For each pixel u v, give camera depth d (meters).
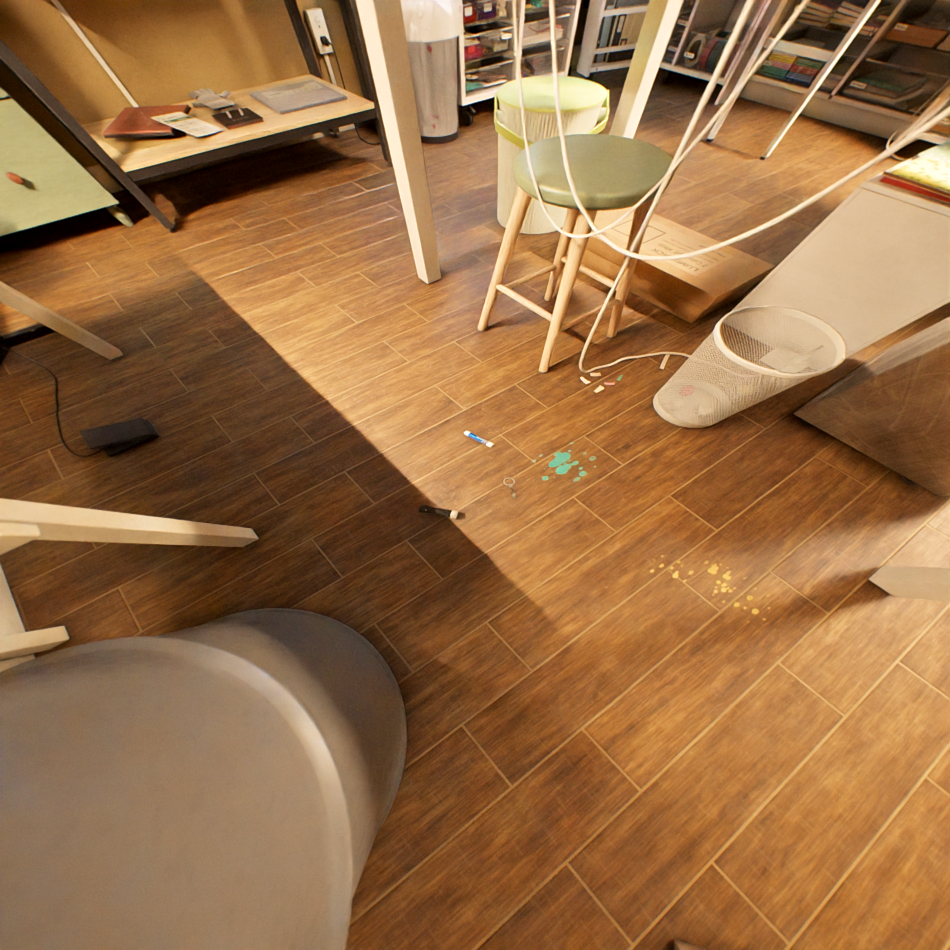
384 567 0.706
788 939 0.473
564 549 0.718
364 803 0.395
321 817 0.317
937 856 0.507
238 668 0.384
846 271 0.742
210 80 1.287
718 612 0.661
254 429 0.863
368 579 0.695
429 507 0.741
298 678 0.432
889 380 0.639
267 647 0.468
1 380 0.946
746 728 0.579
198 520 0.756
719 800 0.538
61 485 0.799
